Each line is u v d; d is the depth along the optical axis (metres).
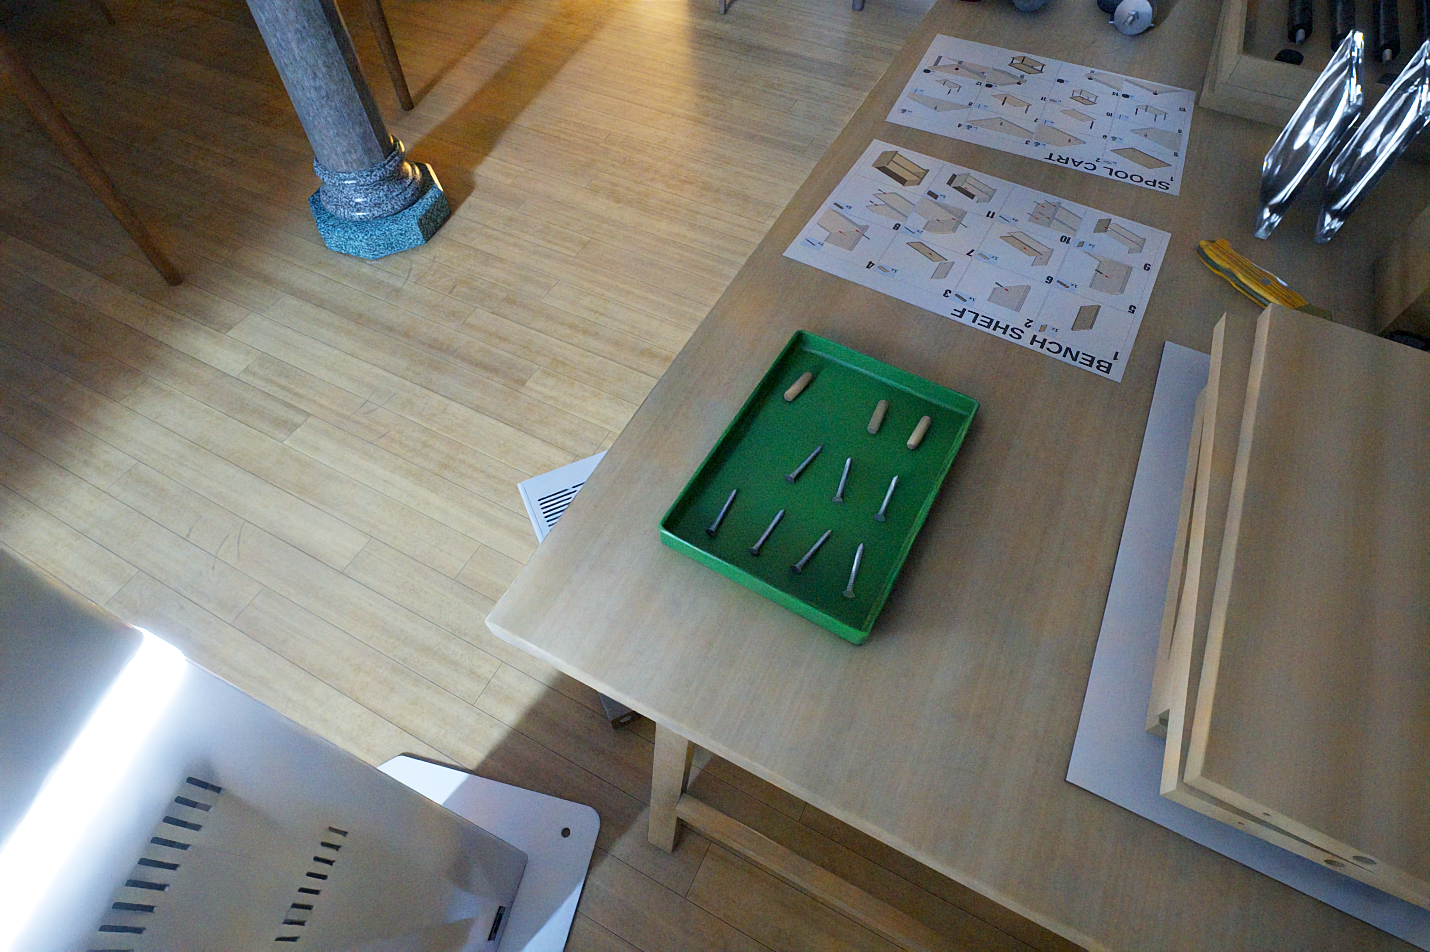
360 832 0.568
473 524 1.372
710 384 0.567
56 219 1.879
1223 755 0.350
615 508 0.505
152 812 0.361
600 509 0.505
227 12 2.508
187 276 1.755
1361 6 0.862
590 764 1.134
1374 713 0.360
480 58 2.323
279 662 1.223
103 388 1.558
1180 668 0.400
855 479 0.514
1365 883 0.375
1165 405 0.552
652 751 1.145
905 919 0.822
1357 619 0.388
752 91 2.212
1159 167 0.726
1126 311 0.612
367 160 1.668
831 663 0.444
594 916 1.020
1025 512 0.503
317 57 1.473
